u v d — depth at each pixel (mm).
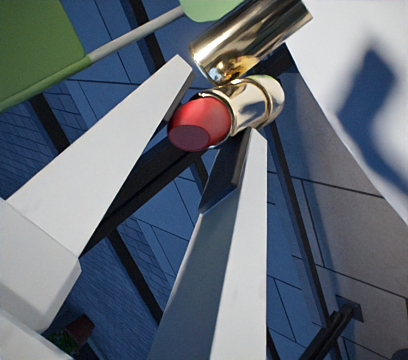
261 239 100
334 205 1432
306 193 1492
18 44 590
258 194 112
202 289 87
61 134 797
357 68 198
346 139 226
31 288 51
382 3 174
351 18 186
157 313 1033
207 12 643
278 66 1152
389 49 183
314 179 1425
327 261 1636
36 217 61
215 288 83
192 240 110
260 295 87
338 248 1547
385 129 207
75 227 65
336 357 1679
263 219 106
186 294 91
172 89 114
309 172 1421
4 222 54
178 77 121
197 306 83
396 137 205
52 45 611
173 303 93
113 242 916
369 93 201
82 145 77
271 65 1133
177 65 125
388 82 192
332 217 1473
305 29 205
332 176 1362
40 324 51
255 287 88
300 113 1300
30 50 599
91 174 74
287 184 1282
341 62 202
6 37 581
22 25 587
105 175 76
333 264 1621
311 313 1940
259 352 77
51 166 69
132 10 848
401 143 205
